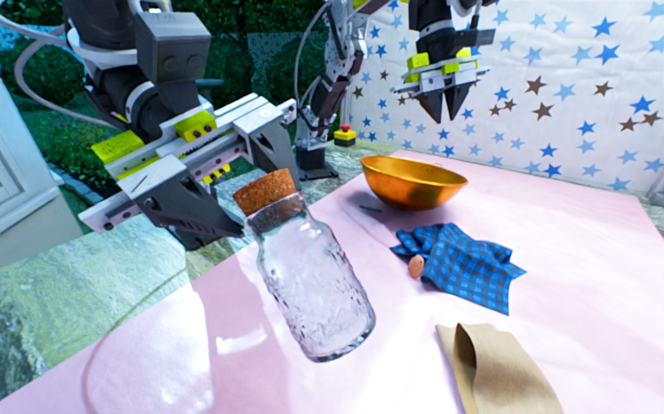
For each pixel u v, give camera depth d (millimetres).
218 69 5076
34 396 302
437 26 460
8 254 933
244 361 339
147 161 215
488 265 469
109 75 252
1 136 939
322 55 4509
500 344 322
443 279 454
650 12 645
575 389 318
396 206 618
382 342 365
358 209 678
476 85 898
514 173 905
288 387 314
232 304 417
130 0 193
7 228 909
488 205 707
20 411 289
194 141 221
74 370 327
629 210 699
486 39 417
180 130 210
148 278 462
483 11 814
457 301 428
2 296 423
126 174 206
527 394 301
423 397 307
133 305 413
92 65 253
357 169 914
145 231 581
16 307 405
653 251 551
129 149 206
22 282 449
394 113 1092
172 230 568
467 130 967
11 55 5135
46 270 474
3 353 344
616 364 346
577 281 472
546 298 436
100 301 418
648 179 759
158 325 382
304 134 823
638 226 633
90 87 257
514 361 309
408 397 308
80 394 305
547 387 302
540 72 797
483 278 467
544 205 714
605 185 816
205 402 299
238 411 292
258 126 237
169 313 400
